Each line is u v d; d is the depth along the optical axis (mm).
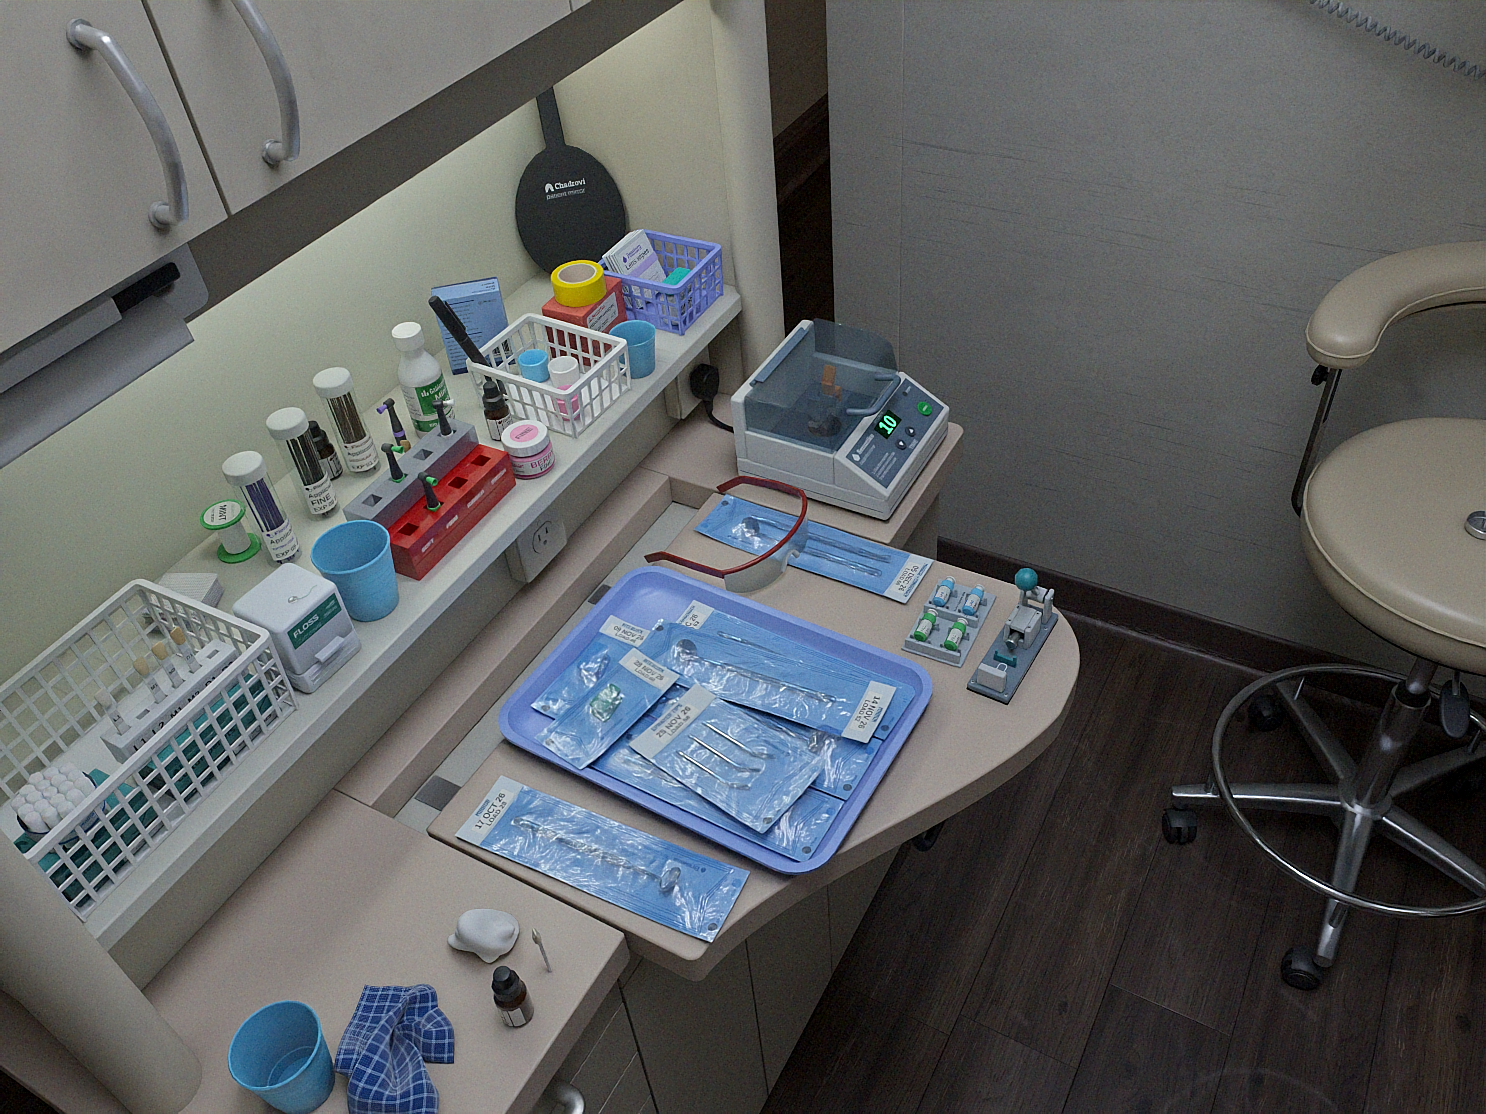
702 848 1033
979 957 1866
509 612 1262
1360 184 1620
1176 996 1798
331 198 845
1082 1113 1686
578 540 1338
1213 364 1892
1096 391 2030
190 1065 902
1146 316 1897
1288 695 2061
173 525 1096
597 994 965
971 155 1872
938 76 1817
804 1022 1670
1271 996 1788
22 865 728
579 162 1366
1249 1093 1689
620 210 1399
